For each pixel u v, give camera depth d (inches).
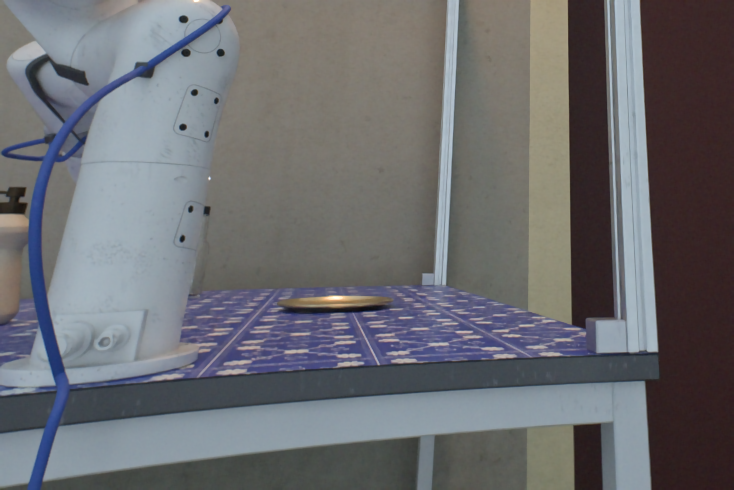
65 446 18.32
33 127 60.50
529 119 73.03
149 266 20.71
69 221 21.03
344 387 20.11
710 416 88.80
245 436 19.43
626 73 26.11
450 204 67.99
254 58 67.09
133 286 20.35
